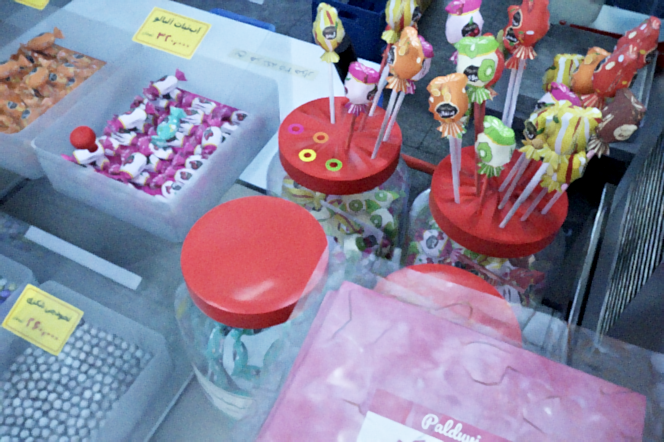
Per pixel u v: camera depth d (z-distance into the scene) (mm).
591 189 1760
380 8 2667
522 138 2219
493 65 401
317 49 1250
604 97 411
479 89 421
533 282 581
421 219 1952
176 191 584
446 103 407
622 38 424
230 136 640
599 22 1461
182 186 596
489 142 410
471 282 452
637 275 545
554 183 430
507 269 594
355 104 473
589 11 1493
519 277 580
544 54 1361
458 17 425
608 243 746
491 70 400
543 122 382
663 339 400
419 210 1977
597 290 697
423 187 2046
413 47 416
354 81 458
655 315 439
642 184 693
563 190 471
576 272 847
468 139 2210
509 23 472
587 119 348
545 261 1632
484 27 2705
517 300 564
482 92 422
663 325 412
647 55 419
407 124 2259
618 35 1388
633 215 680
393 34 488
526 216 486
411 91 504
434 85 403
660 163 649
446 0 2852
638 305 495
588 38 1361
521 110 1227
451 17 429
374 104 570
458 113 413
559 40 1393
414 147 2177
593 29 1398
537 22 435
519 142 2204
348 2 2646
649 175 665
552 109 385
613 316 574
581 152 394
